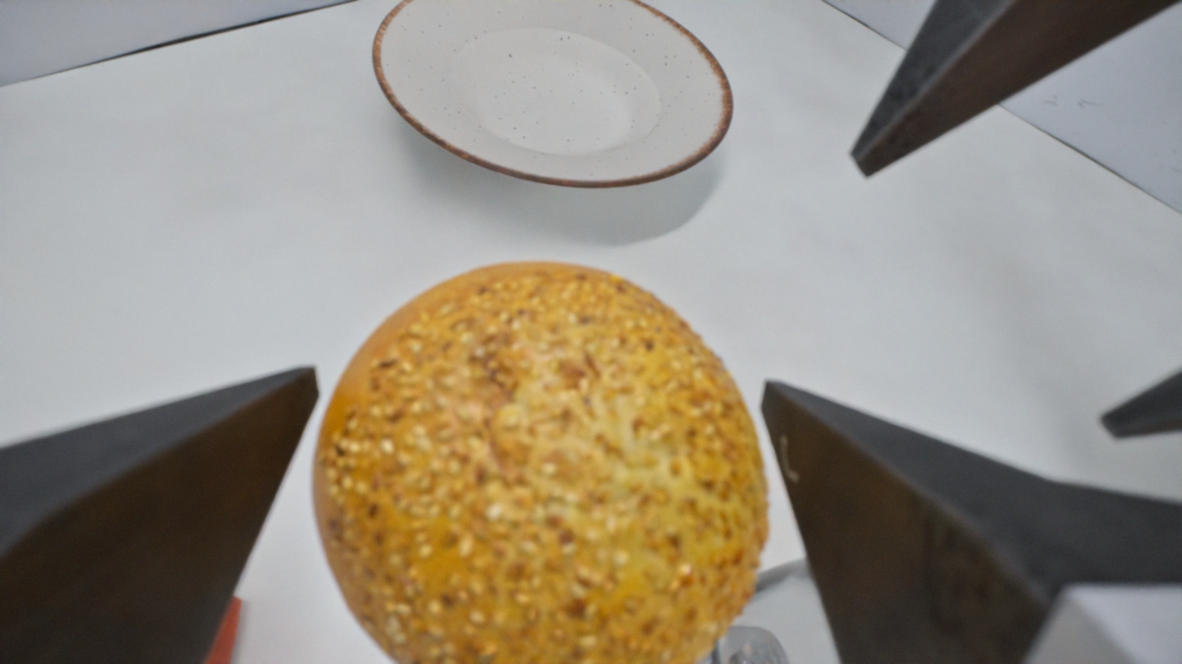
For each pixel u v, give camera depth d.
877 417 0.083
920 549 0.059
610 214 0.467
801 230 0.495
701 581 0.080
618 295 0.096
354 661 0.271
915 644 0.059
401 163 0.460
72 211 0.384
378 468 0.081
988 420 0.414
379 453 0.082
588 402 0.082
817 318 0.441
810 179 0.537
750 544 0.087
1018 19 0.086
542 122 0.492
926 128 0.097
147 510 0.059
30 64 0.438
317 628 0.276
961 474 0.063
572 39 0.535
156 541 0.060
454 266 0.411
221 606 0.073
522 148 0.431
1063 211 0.576
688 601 0.079
